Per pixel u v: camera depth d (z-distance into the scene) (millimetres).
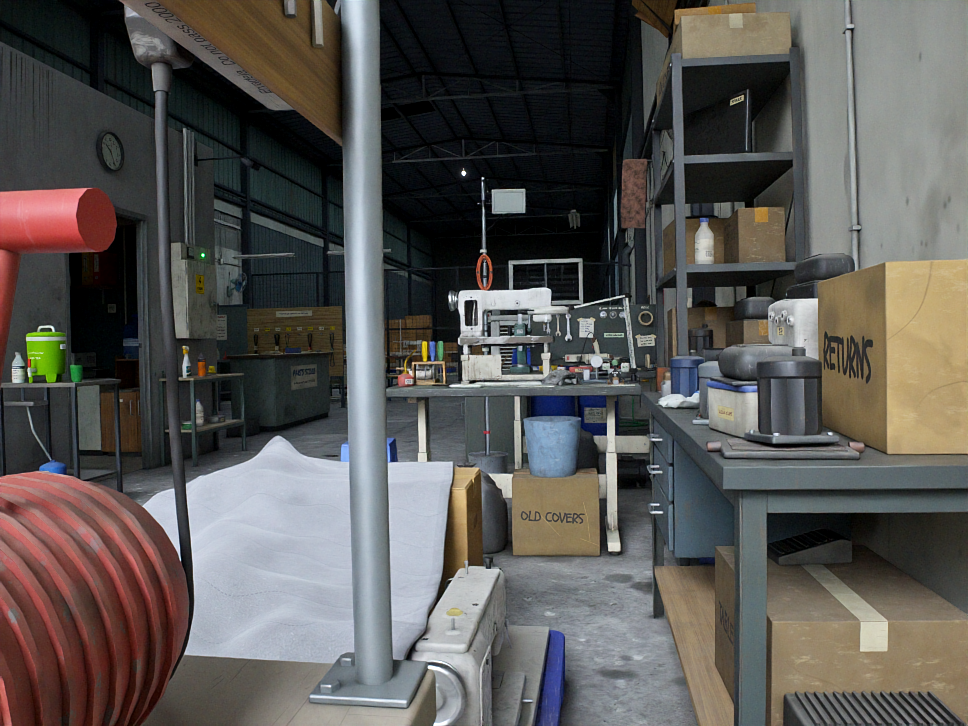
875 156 2016
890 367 1123
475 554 1937
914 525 1807
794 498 1081
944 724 1114
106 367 7253
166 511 1785
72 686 278
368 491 469
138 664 322
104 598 308
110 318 7236
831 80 2356
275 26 374
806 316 1641
